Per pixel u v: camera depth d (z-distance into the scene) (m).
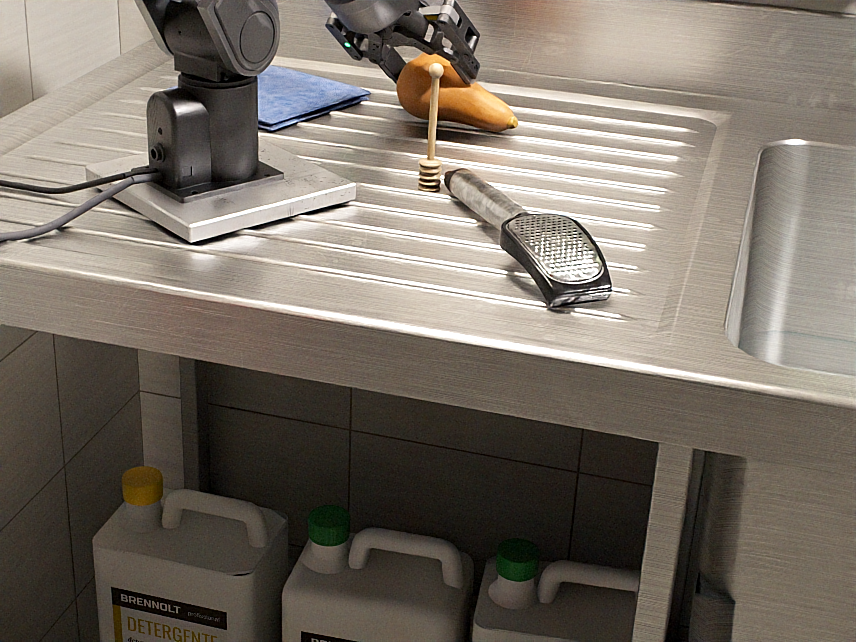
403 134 1.310
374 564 1.476
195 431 1.770
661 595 0.971
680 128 1.359
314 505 1.842
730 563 0.989
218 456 1.851
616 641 1.380
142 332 0.983
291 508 1.854
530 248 0.990
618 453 1.680
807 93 1.423
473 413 1.713
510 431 1.709
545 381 0.910
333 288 0.992
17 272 0.991
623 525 1.722
